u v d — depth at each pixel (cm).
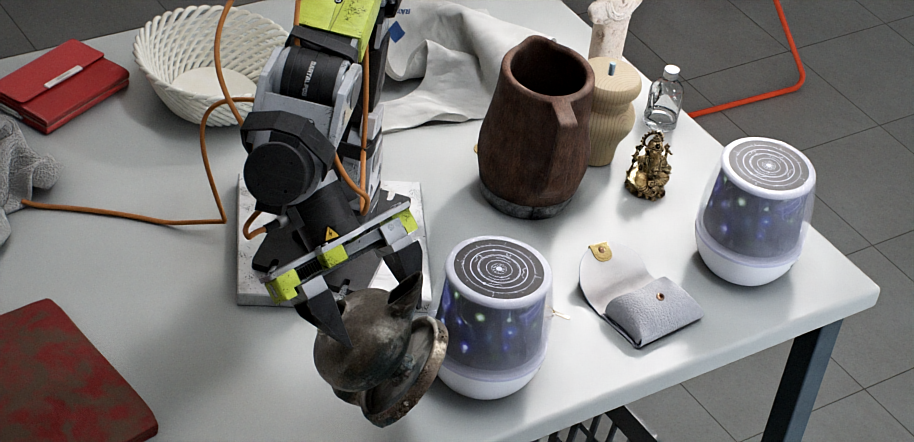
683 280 215.1
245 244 204.9
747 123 395.2
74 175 211.8
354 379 176.5
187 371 191.1
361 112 194.4
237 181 215.7
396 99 233.0
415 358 182.4
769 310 213.5
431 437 189.6
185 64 231.4
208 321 197.2
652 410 323.7
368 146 194.8
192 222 206.5
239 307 199.6
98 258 201.9
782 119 398.4
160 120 222.0
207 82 227.3
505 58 211.9
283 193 167.4
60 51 224.8
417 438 189.2
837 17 434.2
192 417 186.3
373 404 184.1
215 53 178.9
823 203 377.9
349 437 187.7
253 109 170.6
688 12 425.2
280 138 167.1
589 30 252.2
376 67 191.8
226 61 230.5
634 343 205.1
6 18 380.8
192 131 221.4
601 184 226.5
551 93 219.5
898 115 406.9
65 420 181.4
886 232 373.8
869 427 329.4
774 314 213.1
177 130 221.1
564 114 206.8
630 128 225.6
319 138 169.0
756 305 213.8
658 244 219.4
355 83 173.1
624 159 231.2
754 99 400.9
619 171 229.1
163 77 225.5
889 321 352.7
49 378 185.4
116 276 200.2
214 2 397.3
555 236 217.5
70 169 212.5
